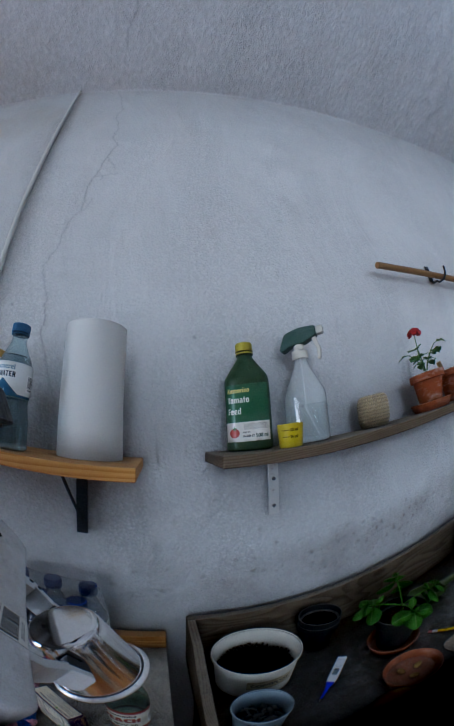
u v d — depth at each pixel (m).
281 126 1.121
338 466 0.508
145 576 0.390
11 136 1.000
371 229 0.856
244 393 0.499
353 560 0.386
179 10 0.833
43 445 0.509
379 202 0.935
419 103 1.016
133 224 0.784
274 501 0.465
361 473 0.497
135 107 1.116
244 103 1.206
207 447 0.533
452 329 0.687
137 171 0.889
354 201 0.916
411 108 1.067
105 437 0.400
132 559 0.409
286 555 0.413
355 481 0.488
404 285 0.755
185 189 0.860
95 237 0.757
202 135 1.016
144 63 1.075
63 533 0.422
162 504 0.473
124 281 0.699
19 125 1.046
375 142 1.202
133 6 0.807
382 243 0.830
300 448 0.379
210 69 1.104
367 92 1.071
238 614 0.318
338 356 0.635
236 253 0.756
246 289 0.707
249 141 1.024
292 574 0.387
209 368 0.610
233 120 1.099
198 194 0.852
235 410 0.492
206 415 0.563
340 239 0.815
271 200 0.865
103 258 0.726
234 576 0.393
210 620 0.311
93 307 0.663
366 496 0.467
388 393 0.589
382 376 0.611
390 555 0.372
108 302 0.671
